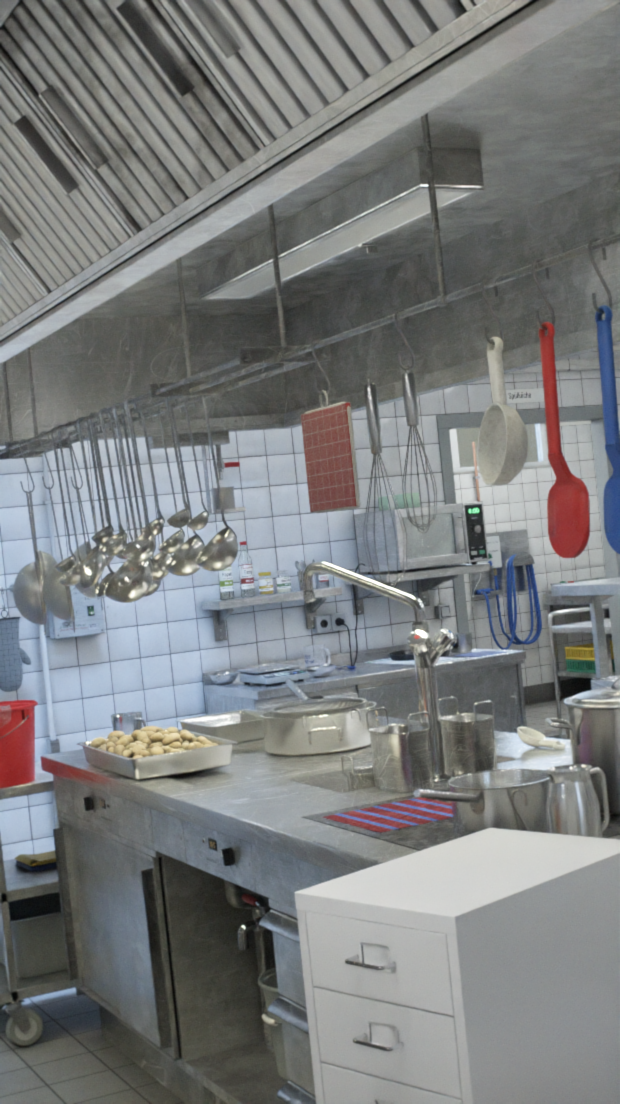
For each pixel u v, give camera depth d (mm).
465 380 4333
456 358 4443
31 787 4731
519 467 2328
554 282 3974
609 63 2785
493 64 1544
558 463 2216
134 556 3578
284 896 3183
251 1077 3756
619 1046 1933
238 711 4878
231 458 7204
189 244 2313
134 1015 4207
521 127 3191
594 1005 1901
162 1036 3933
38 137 2337
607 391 2090
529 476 12230
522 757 3742
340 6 1603
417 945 1771
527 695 12131
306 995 1923
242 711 4881
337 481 2865
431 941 1753
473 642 11916
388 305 4774
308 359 3051
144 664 6958
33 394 4670
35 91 2259
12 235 2670
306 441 2968
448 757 3568
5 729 4689
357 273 4806
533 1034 1811
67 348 5125
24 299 2916
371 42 1616
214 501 5324
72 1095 4236
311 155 1846
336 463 2862
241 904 3870
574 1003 1872
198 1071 3837
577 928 1886
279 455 7321
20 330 3043
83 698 6818
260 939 3958
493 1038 1758
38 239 2636
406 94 1623
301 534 7359
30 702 4903
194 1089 4014
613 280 3752
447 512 7193
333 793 3496
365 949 1838
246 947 3522
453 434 12121
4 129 2421
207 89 1910
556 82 2878
